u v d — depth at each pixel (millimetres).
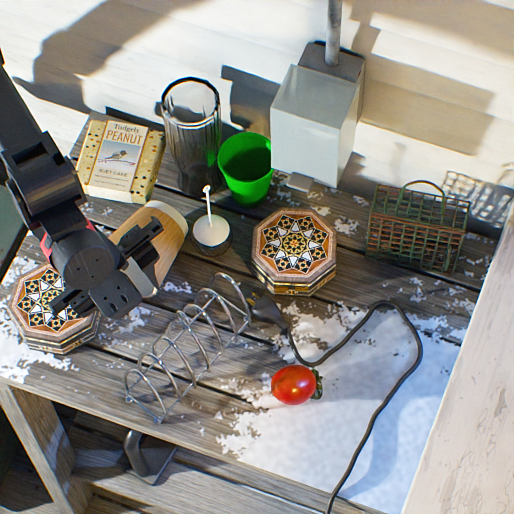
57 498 2409
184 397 1804
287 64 1738
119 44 1828
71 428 2382
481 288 1874
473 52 1569
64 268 1452
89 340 1832
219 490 2337
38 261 1887
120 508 2547
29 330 1787
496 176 1796
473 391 1659
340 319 1853
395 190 1920
